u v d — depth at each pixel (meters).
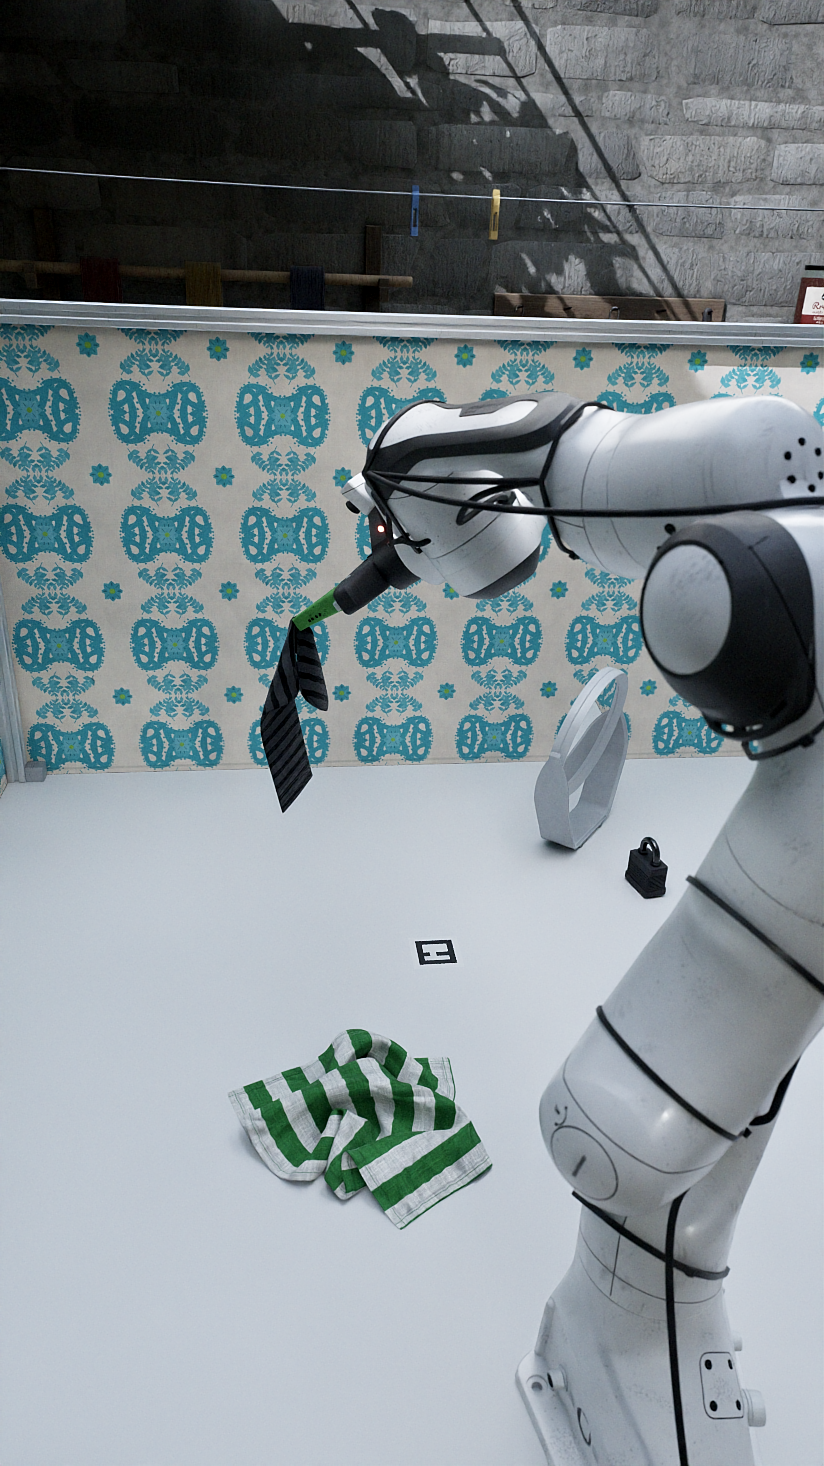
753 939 0.568
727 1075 0.598
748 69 2.539
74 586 1.605
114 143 2.408
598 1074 0.618
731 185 2.648
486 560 0.872
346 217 2.544
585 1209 0.759
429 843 1.575
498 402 0.770
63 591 1.606
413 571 1.000
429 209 2.564
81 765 1.738
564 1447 0.778
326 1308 0.880
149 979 1.261
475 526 0.859
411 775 1.780
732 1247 0.949
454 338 1.517
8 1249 0.922
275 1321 0.868
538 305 2.686
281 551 1.622
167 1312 0.872
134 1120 1.059
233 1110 1.075
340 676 1.727
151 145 2.420
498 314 2.681
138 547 1.591
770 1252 0.946
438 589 1.683
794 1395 0.830
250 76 2.392
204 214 2.497
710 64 2.523
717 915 0.585
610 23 2.455
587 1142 0.607
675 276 2.721
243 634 1.674
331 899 1.430
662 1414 0.724
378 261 2.580
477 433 0.749
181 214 2.490
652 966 0.633
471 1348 0.853
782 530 0.510
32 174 2.411
